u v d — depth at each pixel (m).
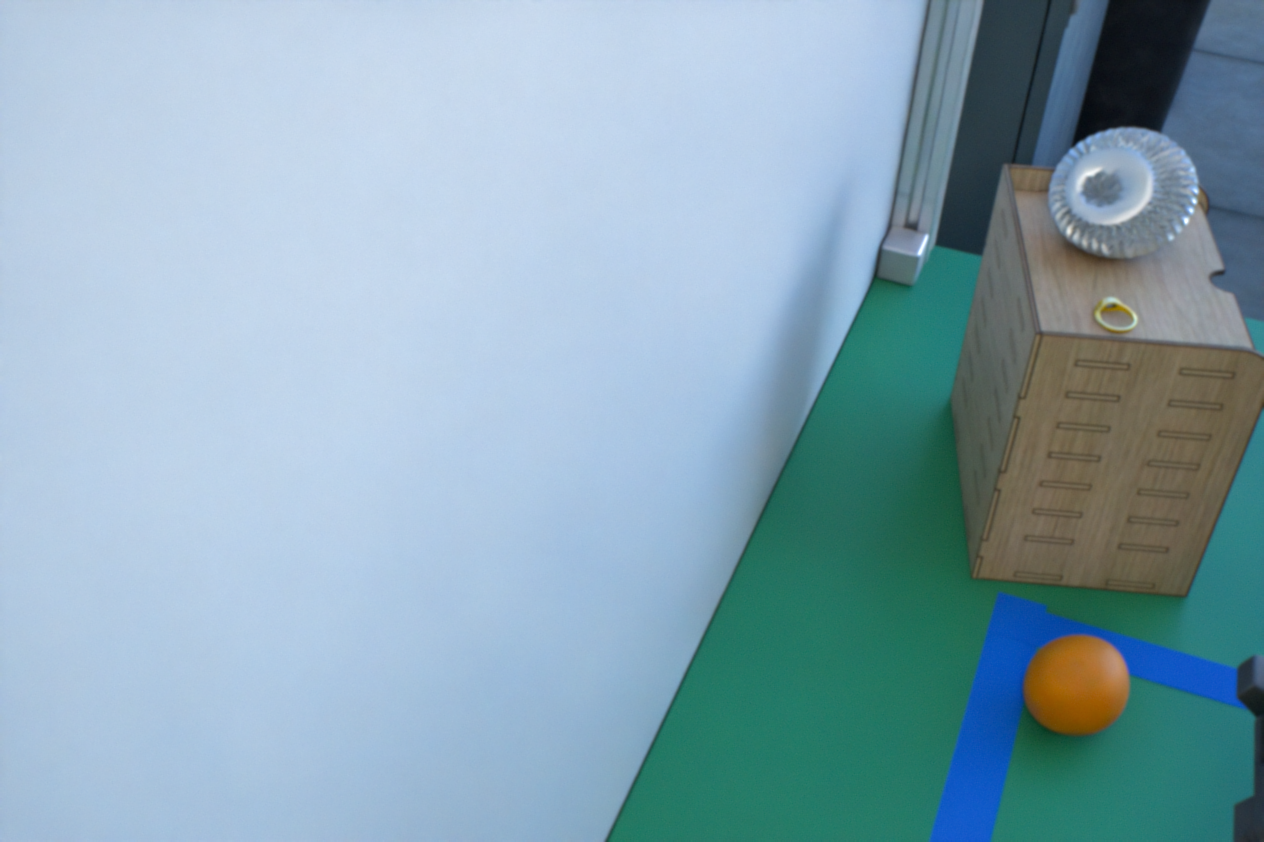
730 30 0.536
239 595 0.303
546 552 0.495
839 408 0.955
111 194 0.230
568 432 0.483
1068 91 1.729
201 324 0.263
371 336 0.328
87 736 0.264
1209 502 0.794
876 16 0.801
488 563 0.443
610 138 0.444
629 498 0.580
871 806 0.729
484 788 0.501
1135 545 0.818
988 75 1.441
